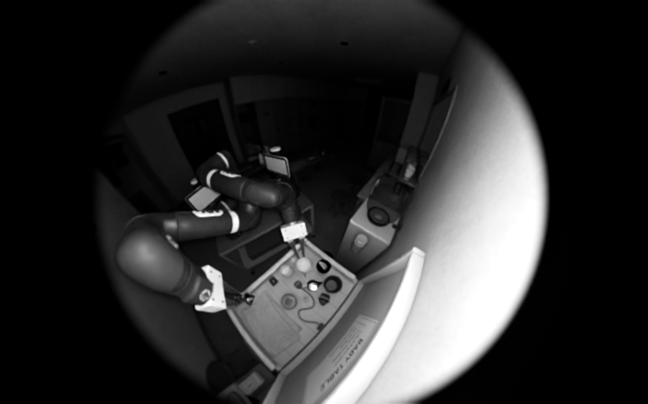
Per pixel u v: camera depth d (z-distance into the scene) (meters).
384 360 0.093
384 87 2.926
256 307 0.479
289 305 0.491
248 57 0.932
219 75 1.206
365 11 0.281
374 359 0.099
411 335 0.106
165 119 1.114
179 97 1.129
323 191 2.475
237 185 0.352
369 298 0.402
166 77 0.481
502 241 0.056
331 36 0.664
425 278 0.195
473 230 0.123
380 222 0.764
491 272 0.054
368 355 0.107
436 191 0.387
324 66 1.695
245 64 1.130
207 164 0.412
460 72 0.244
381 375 0.069
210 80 1.256
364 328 0.241
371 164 3.196
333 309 0.505
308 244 0.787
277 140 3.250
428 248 0.262
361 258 0.951
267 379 0.237
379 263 0.682
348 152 4.044
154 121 0.944
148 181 1.223
